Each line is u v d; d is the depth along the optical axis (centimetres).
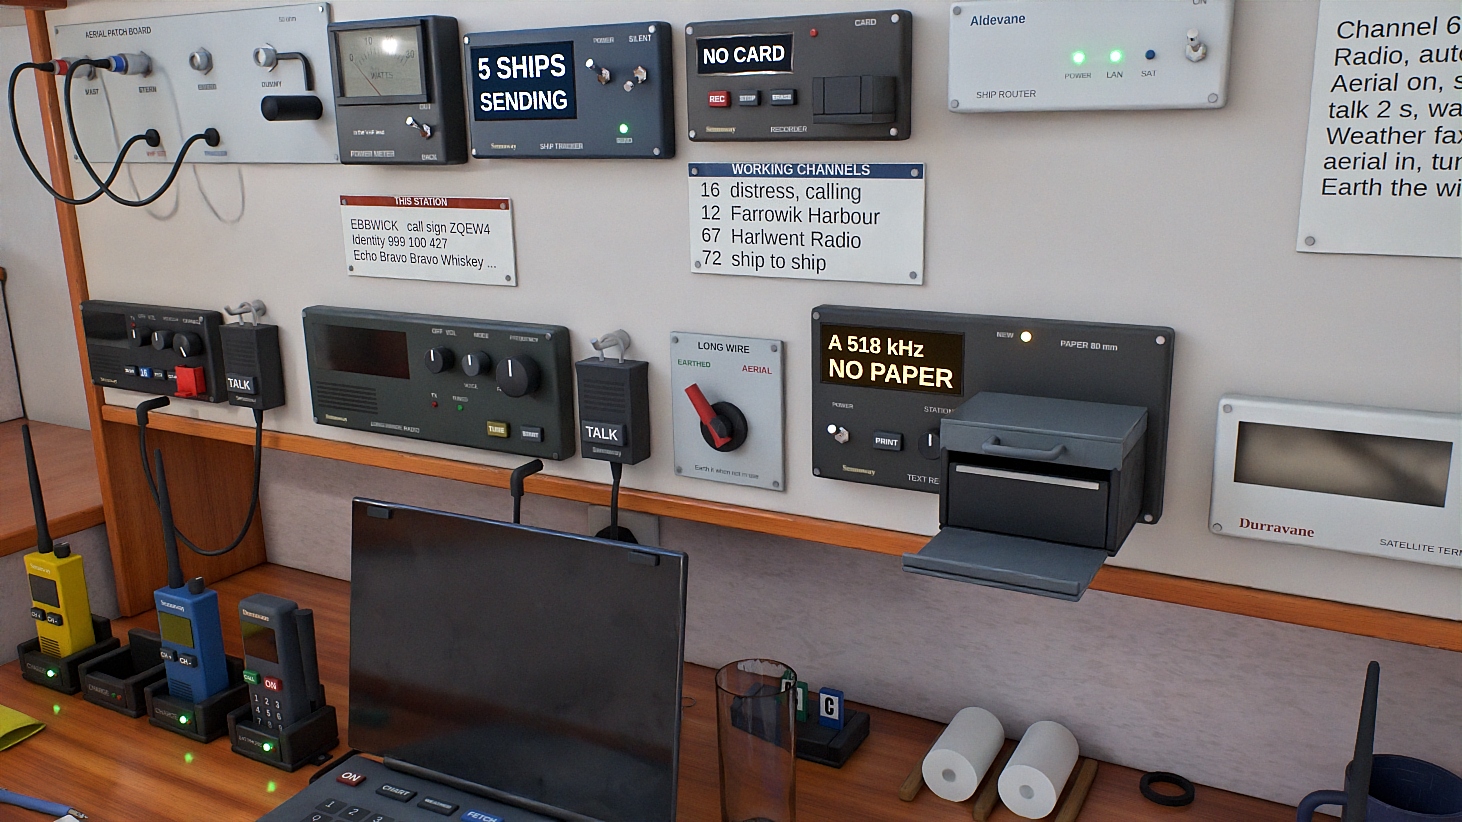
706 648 123.5
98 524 137.0
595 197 94.9
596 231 95.6
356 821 94.2
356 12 102.8
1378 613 72.9
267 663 106.2
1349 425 69.9
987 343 79.6
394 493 141.3
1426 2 64.8
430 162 98.6
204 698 112.1
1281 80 69.4
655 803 89.2
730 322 91.4
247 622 106.2
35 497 121.3
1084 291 77.7
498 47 93.7
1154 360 74.5
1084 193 76.3
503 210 99.4
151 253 123.9
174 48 114.4
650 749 89.0
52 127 125.8
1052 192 77.3
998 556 69.6
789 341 89.2
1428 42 65.2
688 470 95.7
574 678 91.8
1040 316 79.5
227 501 149.8
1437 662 89.6
